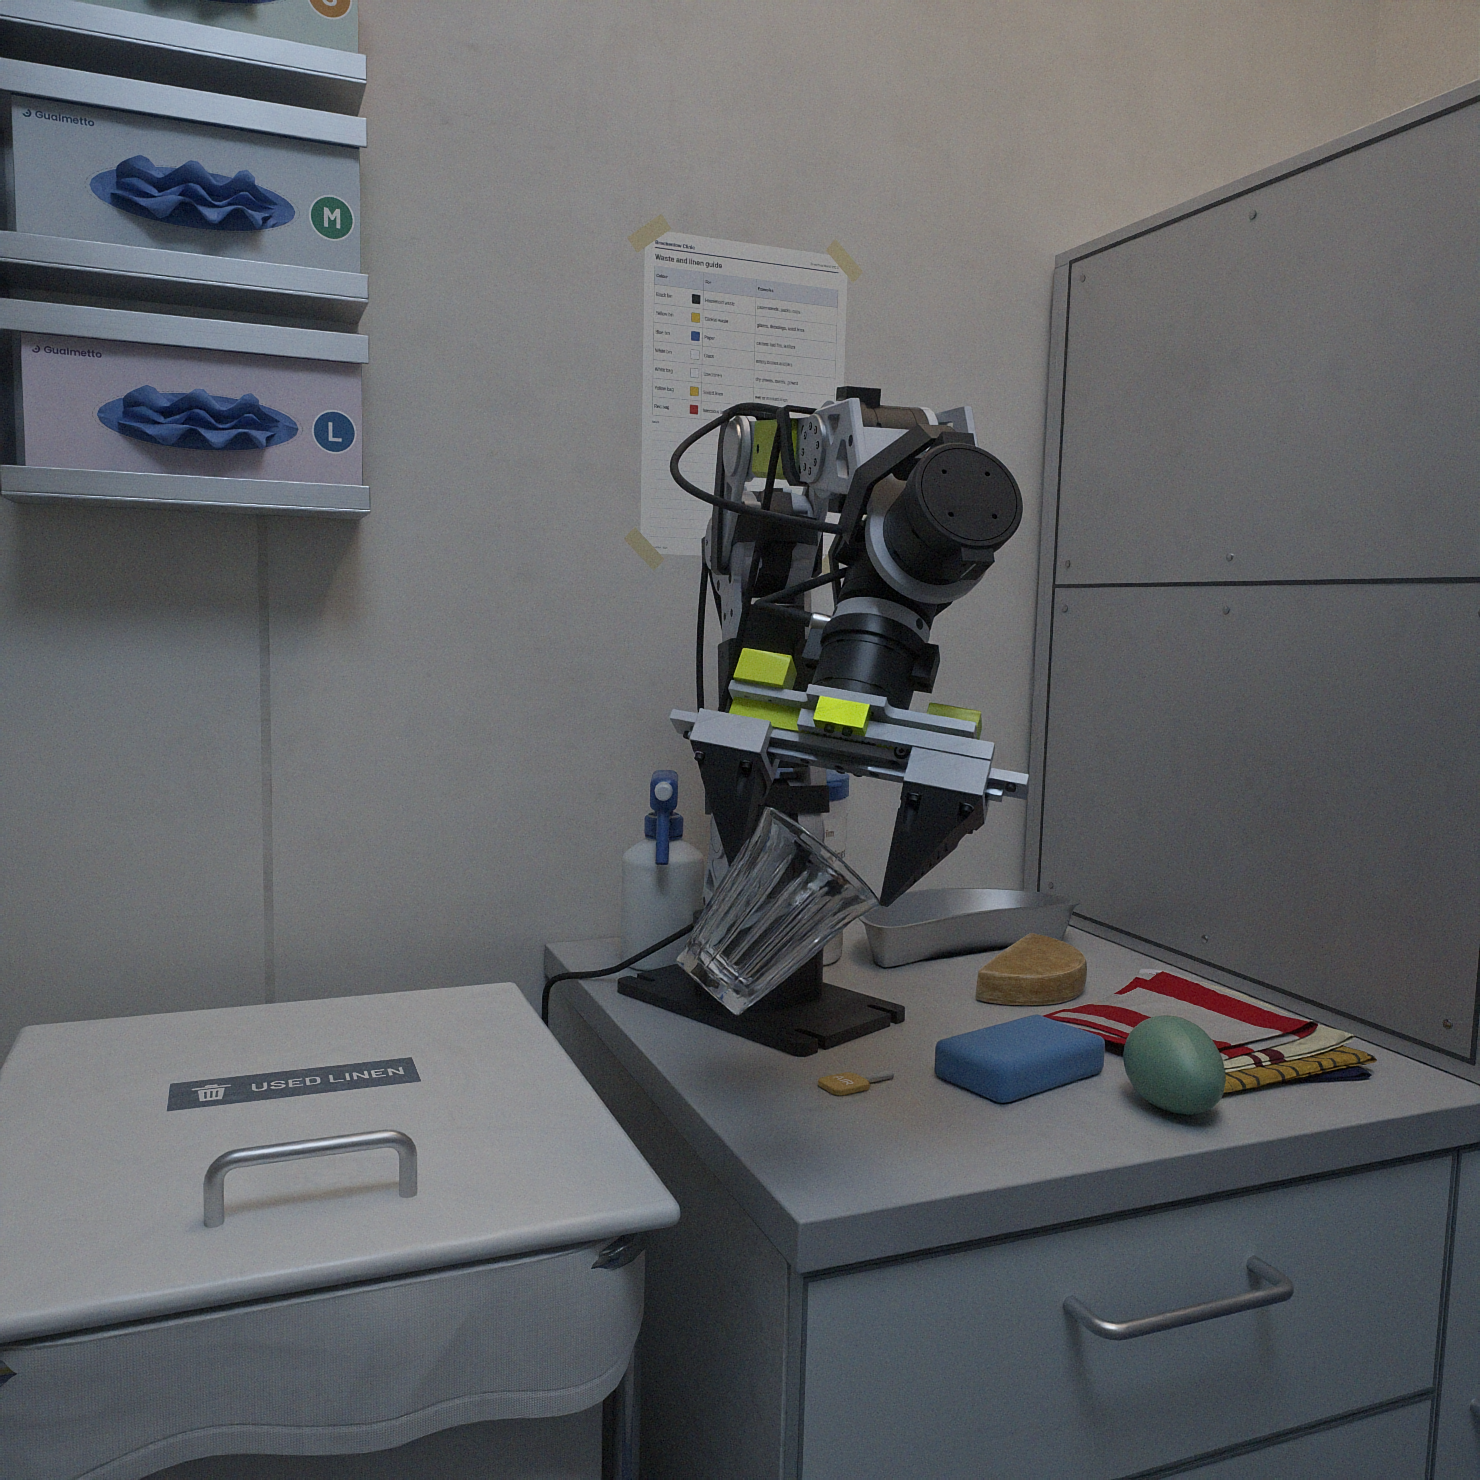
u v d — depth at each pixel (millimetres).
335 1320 626
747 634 958
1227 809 1091
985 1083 825
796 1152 740
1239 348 1069
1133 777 1204
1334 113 1438
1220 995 998
